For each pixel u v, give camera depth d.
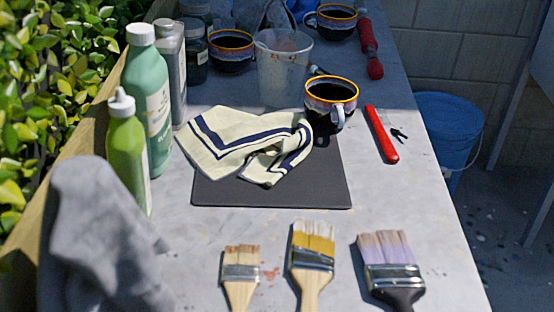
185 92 1.048
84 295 0.566
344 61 1.304
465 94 2.212
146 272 0.572
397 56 1.345
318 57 1.313
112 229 0.538
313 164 0.945
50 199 0.522
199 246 0.772
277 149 0.966
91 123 0.800
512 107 2.176
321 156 0.967
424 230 0.831
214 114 1.030
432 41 2.081
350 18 1.341
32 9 0.766
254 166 0.916
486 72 2.152
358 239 0.780
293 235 0.782
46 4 0.801
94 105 0.839
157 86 0.805
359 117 1.094
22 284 0.606
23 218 0.628
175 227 0.801
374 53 1.275
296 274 0.722
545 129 2.302
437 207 0.878
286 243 0.788
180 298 0.696
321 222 0.809
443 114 1.999
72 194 0.511
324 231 0.793
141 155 0.718
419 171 0.955
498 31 2.049
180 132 0.994
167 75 0.849
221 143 0.948
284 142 0.922
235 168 0.918
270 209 0.847
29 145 0.802
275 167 0.923
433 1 1.990
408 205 0.877
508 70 2.143
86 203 0.515
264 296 0.707
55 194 0.518
